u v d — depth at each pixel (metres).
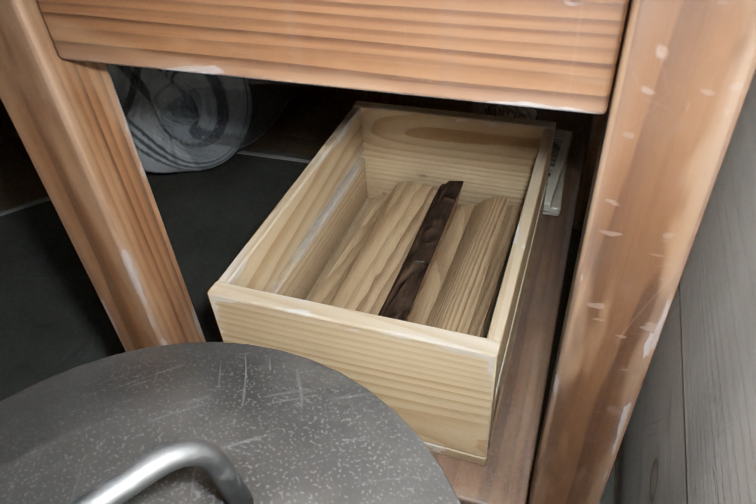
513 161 0.508
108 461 0.223
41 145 0.280
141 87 0.782
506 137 0.496
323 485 0.214
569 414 0.279
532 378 0.424
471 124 0.499
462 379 0.328
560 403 0.276
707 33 0.162
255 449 0.225
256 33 0.216
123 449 0.227
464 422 0.353
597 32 0.179
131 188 0.310
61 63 0.257
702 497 0.264
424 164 0.538
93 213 0.300
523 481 0.367
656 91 0.176
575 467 0.303
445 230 0.478
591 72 0.186
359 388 0.259
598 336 0.243
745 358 0.241
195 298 0.669
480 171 0.524
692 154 0.184
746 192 0.281
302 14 0.205
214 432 0.231
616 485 0.508
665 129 0.182
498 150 0.506
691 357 0.328
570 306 0.240
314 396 0.252
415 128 0.518
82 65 0.267
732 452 0.236
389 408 0.251
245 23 0.215
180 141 0.747
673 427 0.346
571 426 0.284
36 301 0.679
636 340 0.238
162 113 0.730
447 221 0.481
